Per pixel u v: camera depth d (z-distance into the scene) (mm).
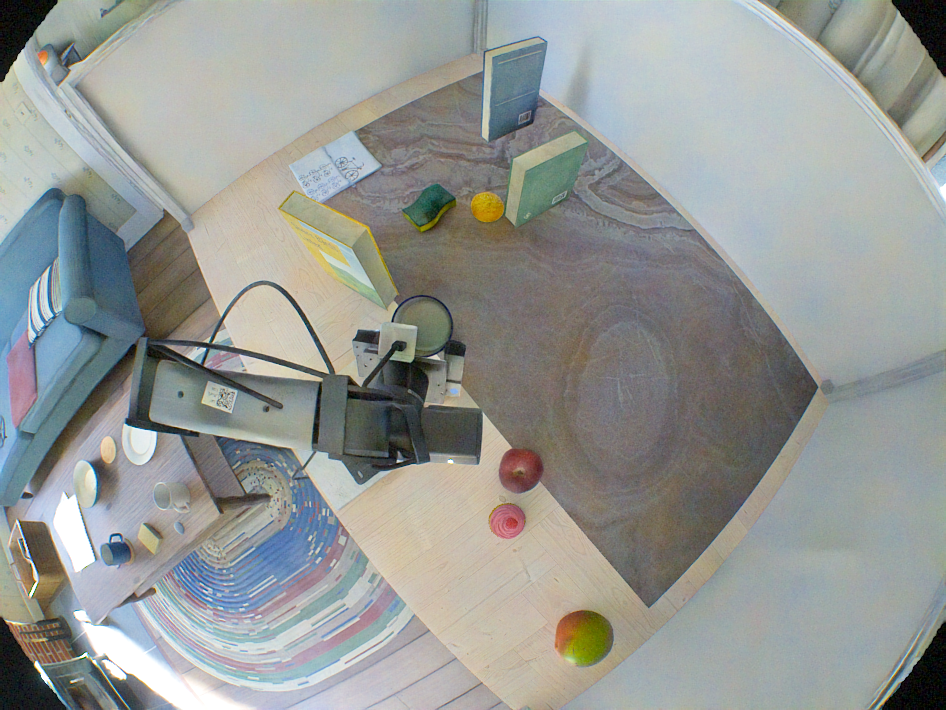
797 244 611
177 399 273
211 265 780
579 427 691
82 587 746
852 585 292
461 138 883
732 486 656
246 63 606
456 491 658
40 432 1059
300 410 290
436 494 656
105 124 450
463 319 746
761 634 372
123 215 1488
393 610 1221
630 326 748
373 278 625
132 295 1368
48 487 1231
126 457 915
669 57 579
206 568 1220
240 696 1043
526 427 691
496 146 876
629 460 674
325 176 831
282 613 1191
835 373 673
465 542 632
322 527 1302
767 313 766
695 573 608
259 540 1271
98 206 1309
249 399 289
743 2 347
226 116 683
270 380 296
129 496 880
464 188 835
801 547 456
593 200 834
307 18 605
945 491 215
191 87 556
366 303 754
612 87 760
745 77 477
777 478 658
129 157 543
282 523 1297
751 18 374
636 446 681
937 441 289
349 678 1125
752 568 524
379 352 382
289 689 1079
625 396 708
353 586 1243
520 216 768
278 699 1062
